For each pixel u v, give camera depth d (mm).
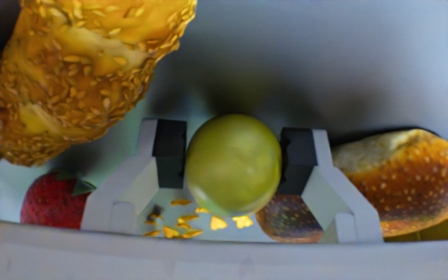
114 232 97
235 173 110
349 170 139
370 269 89
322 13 94
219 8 92
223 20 95
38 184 148
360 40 102
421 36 100
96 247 87
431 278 88
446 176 134
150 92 121
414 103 129
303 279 86
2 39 95
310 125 141
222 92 122
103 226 98
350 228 105
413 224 166
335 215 107
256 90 122
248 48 105
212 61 109
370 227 105
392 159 133
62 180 152
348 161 141
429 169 132
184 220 217
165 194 195
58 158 158
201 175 113
